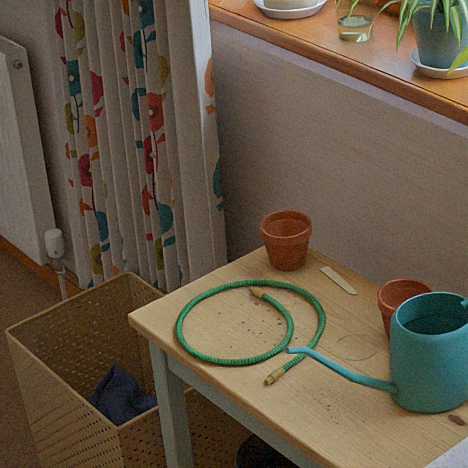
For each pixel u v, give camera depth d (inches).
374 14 84.23
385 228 82.32
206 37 84.67
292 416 67.16
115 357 106.67
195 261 94.96
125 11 89.15
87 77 97.29
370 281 77.69
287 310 75.08
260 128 89.51
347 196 84.33
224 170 95.78
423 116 75.17
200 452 93.69
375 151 79.91
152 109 91.28
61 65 99.57
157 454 98.25
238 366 71.32
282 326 74.33
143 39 88.24
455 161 74.01
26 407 101.52
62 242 121.37
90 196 104.82
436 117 74.94
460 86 73.56
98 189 102.57
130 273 103.54
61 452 99.17
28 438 111.09
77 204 106.57
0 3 116.58
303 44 80.73
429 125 74.62
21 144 116.74
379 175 80.58
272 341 73.13
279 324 74.49
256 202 93.93
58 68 102.54
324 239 88.61
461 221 75.76
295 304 76.17
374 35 81.04
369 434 65.37
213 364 71.66
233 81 89.87
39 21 111.29
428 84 74.06
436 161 75.43
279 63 84.46
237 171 94.34
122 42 92.00
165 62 87.84
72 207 110.32
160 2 85.39
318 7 84.54
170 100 89.51
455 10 71.37
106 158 99.79
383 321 71.72
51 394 95.02
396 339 64.79
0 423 113.15
